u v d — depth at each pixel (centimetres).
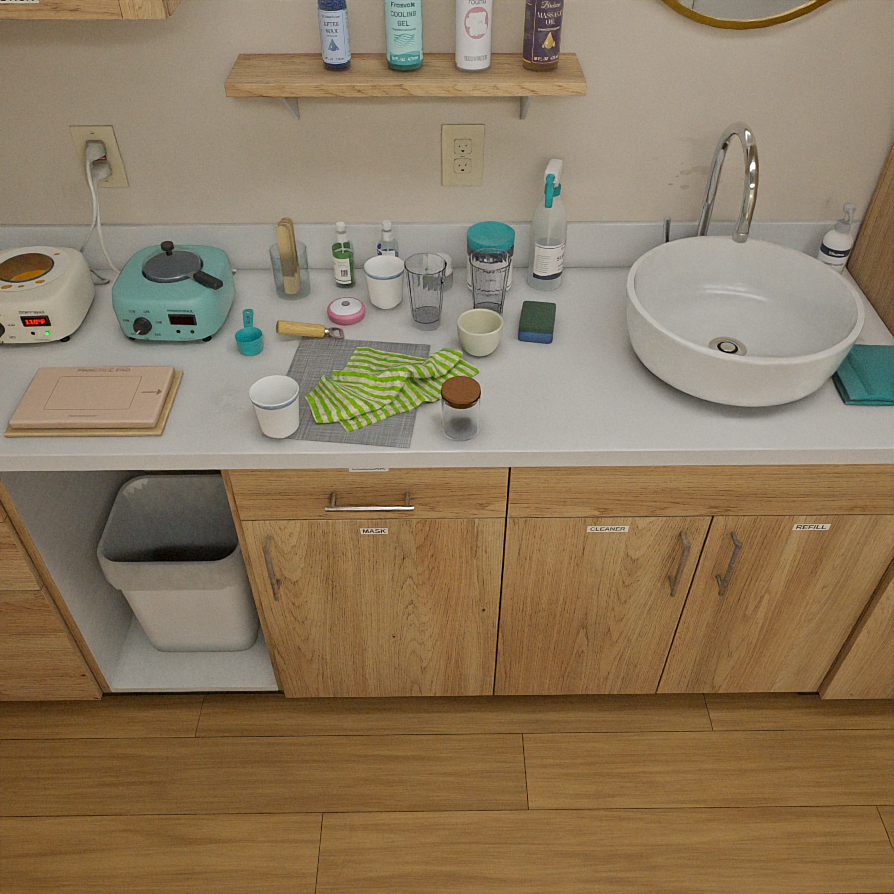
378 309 165.7
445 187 166.4
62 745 194.1
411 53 139.0
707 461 138.3
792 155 162.8
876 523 152.9
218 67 150.1
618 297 169.0
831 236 164.2
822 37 148.0
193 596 181.7
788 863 175.3
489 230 164.7
